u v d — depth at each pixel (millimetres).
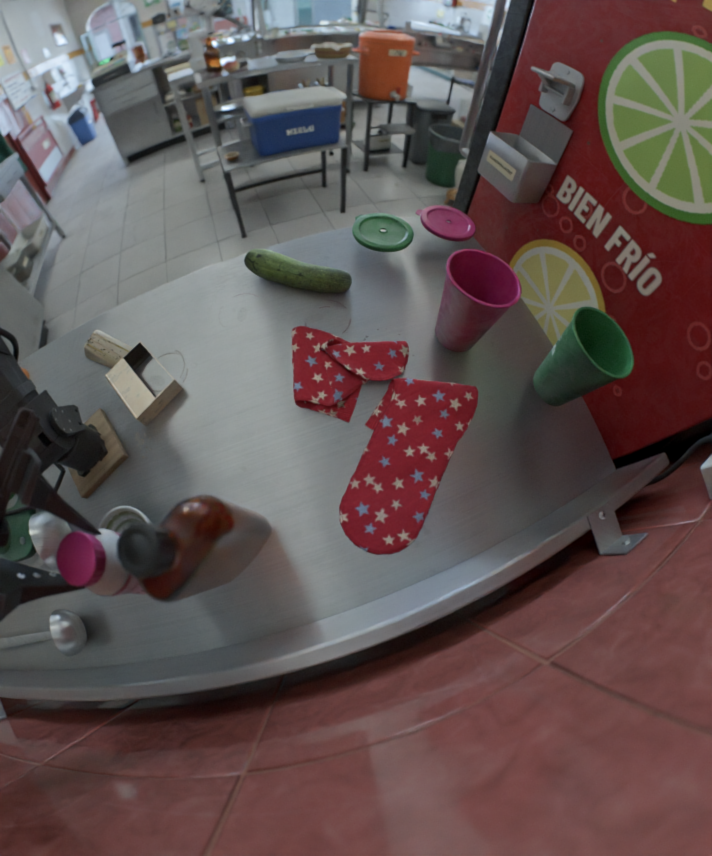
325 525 368
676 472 320
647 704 70
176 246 1651
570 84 209
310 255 494
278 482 383
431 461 387
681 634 91
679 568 143
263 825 81
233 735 183
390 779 104
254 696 259
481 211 558
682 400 300
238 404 412
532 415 411
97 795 89
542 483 382
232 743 170
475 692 158
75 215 1896
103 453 368
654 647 99
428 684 193
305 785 112
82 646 283
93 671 274
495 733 111
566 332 308
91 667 298
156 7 1871
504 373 430
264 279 478
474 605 318
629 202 262
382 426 400
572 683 117
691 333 257
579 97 221
